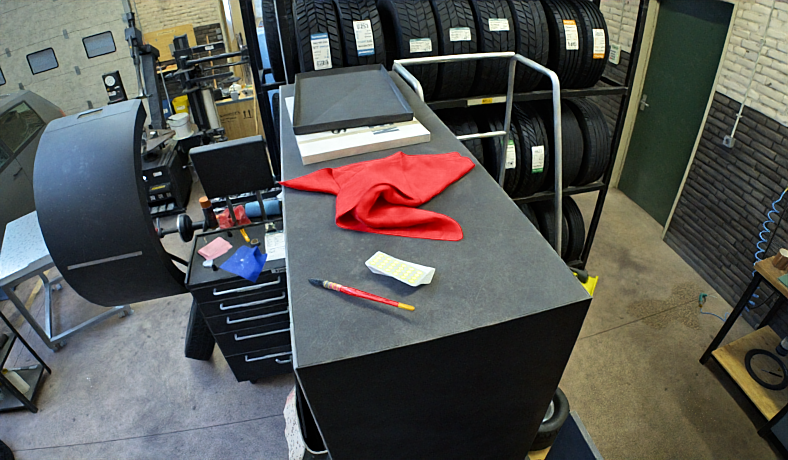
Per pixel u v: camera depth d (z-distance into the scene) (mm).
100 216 1632
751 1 2125
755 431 2042
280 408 2410
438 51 1907
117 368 2612
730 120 2568
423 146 964
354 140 953
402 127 1002
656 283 3109
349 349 521
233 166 2113
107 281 1796
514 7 1898
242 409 2399
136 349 2752
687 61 2960
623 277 3185
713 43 2664
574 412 660
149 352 2734
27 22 4760
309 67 1764
